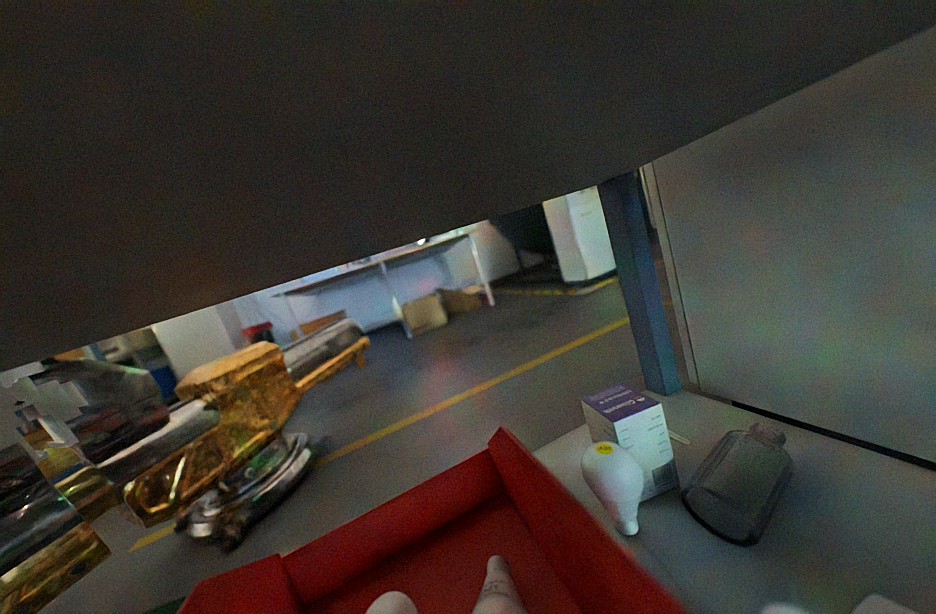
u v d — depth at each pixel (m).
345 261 0.346
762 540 0.256
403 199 0.174
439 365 1.439
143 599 0.593
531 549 0.313
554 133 0.149
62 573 0.490
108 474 0.571
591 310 1.476
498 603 0.230
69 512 0.517
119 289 0.158
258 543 0.642
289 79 0.060
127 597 0.613
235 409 0.785
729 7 0.089
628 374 0.801
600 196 0.464
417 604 0.297
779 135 0.327
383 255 2.341
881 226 0.284
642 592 0.138
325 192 0.124
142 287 0.169
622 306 1.374
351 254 0.310
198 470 0.686
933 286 0.269
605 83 0.112
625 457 0.277
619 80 0.114
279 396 0.900
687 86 0.147
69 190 0.070
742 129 0.355
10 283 0.107
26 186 0.064
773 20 0.107
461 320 2.393
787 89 0.235
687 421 0.416
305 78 0.061
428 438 0.827
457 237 2.511
